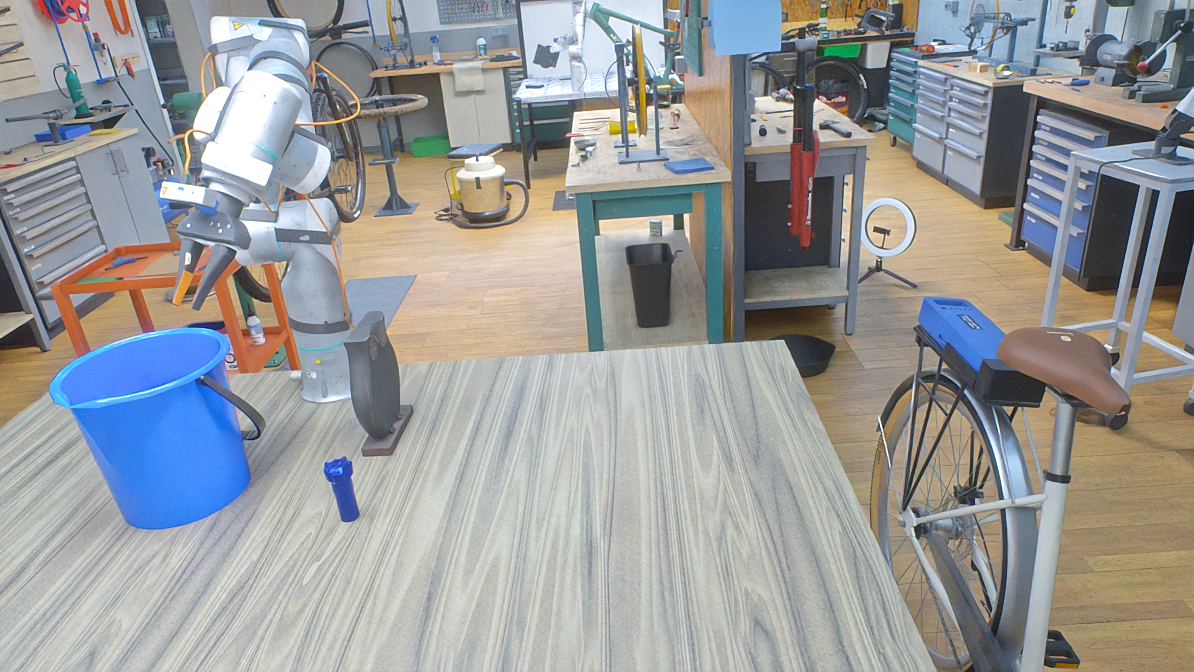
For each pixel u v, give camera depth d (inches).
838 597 42.89
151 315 177.93
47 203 167.04
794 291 140.17
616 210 118.84
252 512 54.02
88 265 100.63
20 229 160.54
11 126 187.81
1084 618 80.16
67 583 48.80
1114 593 82.83
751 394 63.27
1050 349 55.04
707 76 130.42
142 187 203.79
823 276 145.48
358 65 314.22
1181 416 111.16
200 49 280.76
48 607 46.97
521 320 159.46
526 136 305.03
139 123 239.77
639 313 129.66
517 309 164.81
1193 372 107.55
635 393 64.85
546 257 193.12
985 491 99.55
